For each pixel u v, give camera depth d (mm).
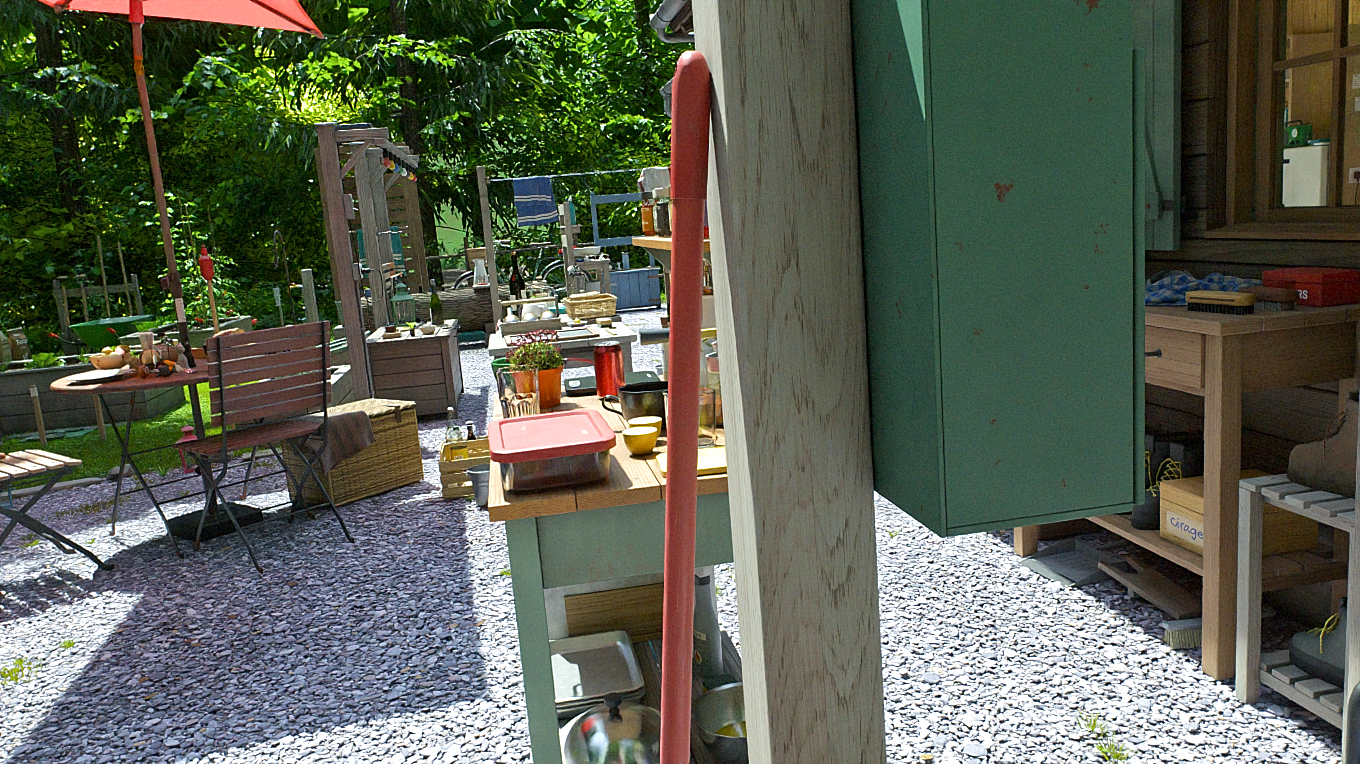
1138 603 2817
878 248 655
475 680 2666
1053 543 3364
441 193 17464
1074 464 614
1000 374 596
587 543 1490
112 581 3745
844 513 706
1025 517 615
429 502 4487
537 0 17946
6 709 2732
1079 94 577
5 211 15944
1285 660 2224
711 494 1513
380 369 6288
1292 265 2529
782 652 714
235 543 4115
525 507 1422
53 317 22784
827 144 662
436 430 6155
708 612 2076
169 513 4661
